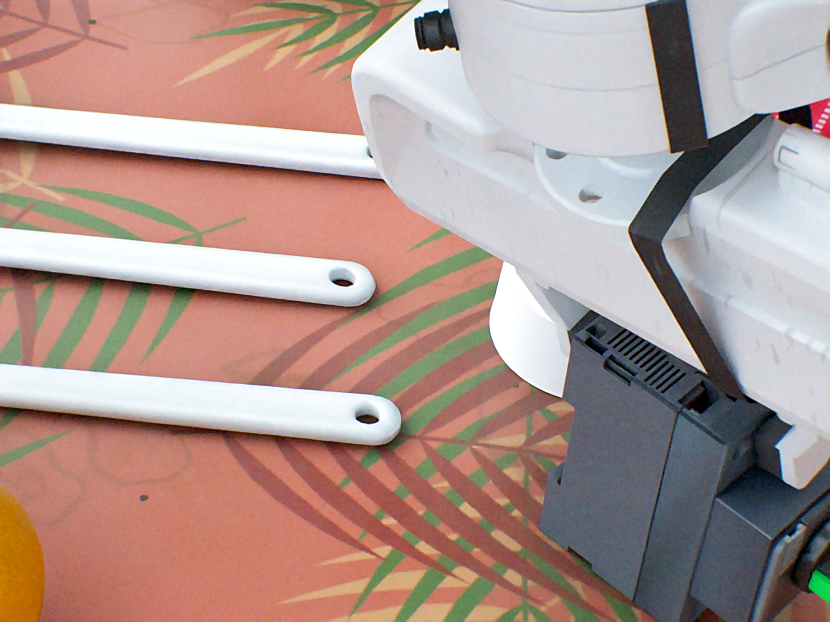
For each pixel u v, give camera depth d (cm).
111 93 83.5
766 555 62.6
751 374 58.2
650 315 60.1
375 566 68.9
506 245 63.4
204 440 72.0
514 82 51.7
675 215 54.7
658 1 48.6
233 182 80.6
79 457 71.1
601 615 68.2
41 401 71.7
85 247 76.5
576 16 49.0
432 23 54.3
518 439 72.9
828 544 63.6
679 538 65.2
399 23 61.7
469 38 52.3
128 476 70.7
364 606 67.8
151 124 81.1
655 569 66.8
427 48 54.7
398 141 63.7
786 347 56.1
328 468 71.5
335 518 70.1
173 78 84.4
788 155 52.9
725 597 65.0
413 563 69.1
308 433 71.8
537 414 73.8
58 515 69.4
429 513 70.5
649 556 66.7
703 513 63.7
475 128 58.1
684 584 66.1
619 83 50.3
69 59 84.7
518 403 74.0
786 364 56.7
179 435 72.0
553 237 61.1
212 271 76.2
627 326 61.5
